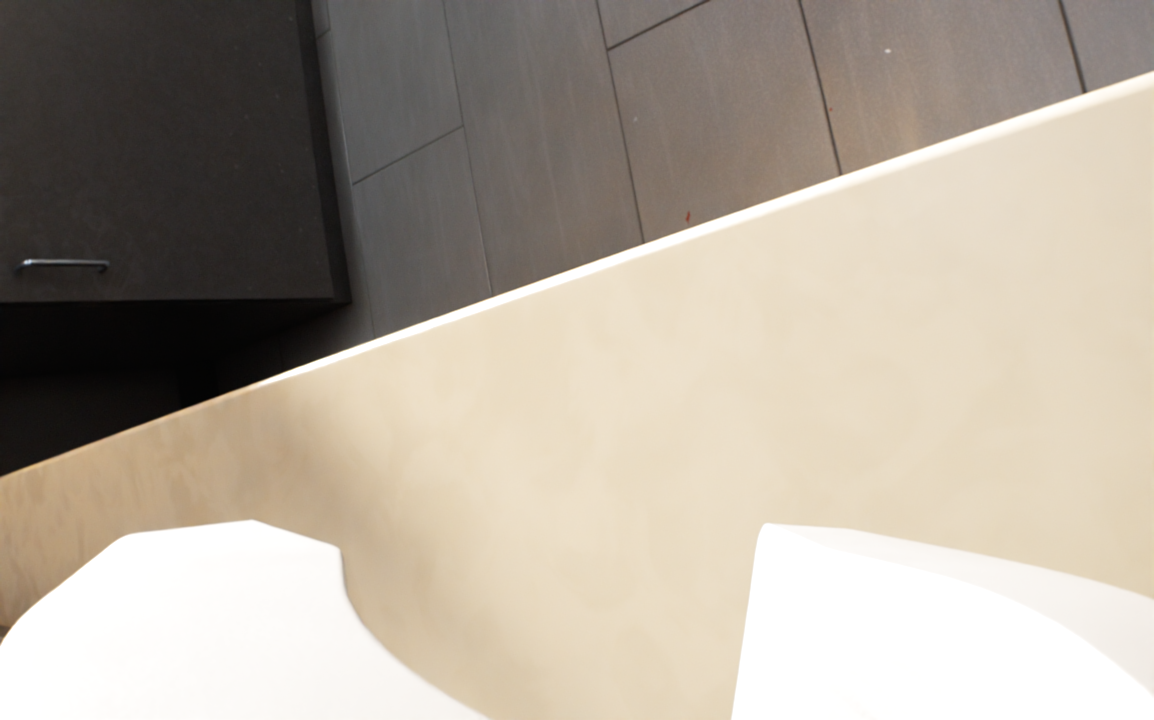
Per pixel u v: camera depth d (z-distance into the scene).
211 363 2.123
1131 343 0.188
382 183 1.729
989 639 0.075
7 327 1.364
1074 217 0.194
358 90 1.765
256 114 1.619
